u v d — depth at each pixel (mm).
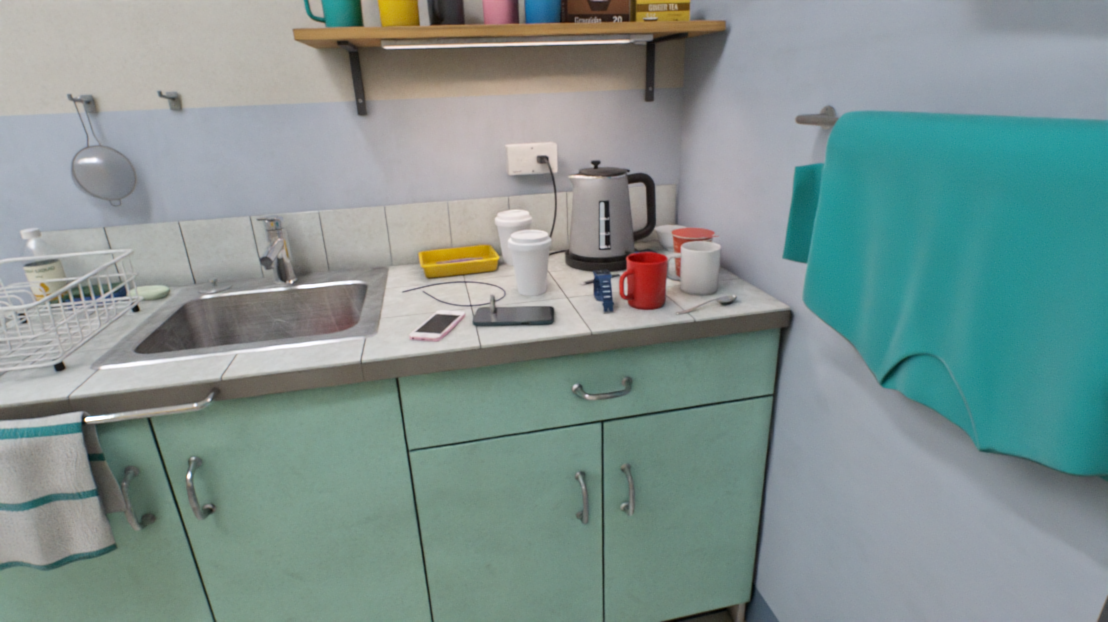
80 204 1241
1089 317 502
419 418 1004
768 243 1141
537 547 1158
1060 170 520
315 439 975
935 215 653
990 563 730
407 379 974
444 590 1144
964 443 749
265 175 1300
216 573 1022
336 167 1326
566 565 1190
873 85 834
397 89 1298
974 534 749
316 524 1031
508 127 1377
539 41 1146
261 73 1231
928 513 819
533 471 1093
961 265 631
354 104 1290
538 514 1130
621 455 1125
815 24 940
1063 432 527
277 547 1030
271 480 984
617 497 1158
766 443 1194
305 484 1000
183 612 1034
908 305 705
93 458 857
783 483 1181
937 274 659
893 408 863
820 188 829
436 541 1100
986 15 659
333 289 1302
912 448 835
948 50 711
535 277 1162
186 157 1254
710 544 1258
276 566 1043
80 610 989
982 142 594
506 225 1334
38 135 1184
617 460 1127
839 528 1019
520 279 1172
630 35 1178
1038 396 558
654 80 1414
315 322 1314
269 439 958
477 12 1280
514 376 1016
